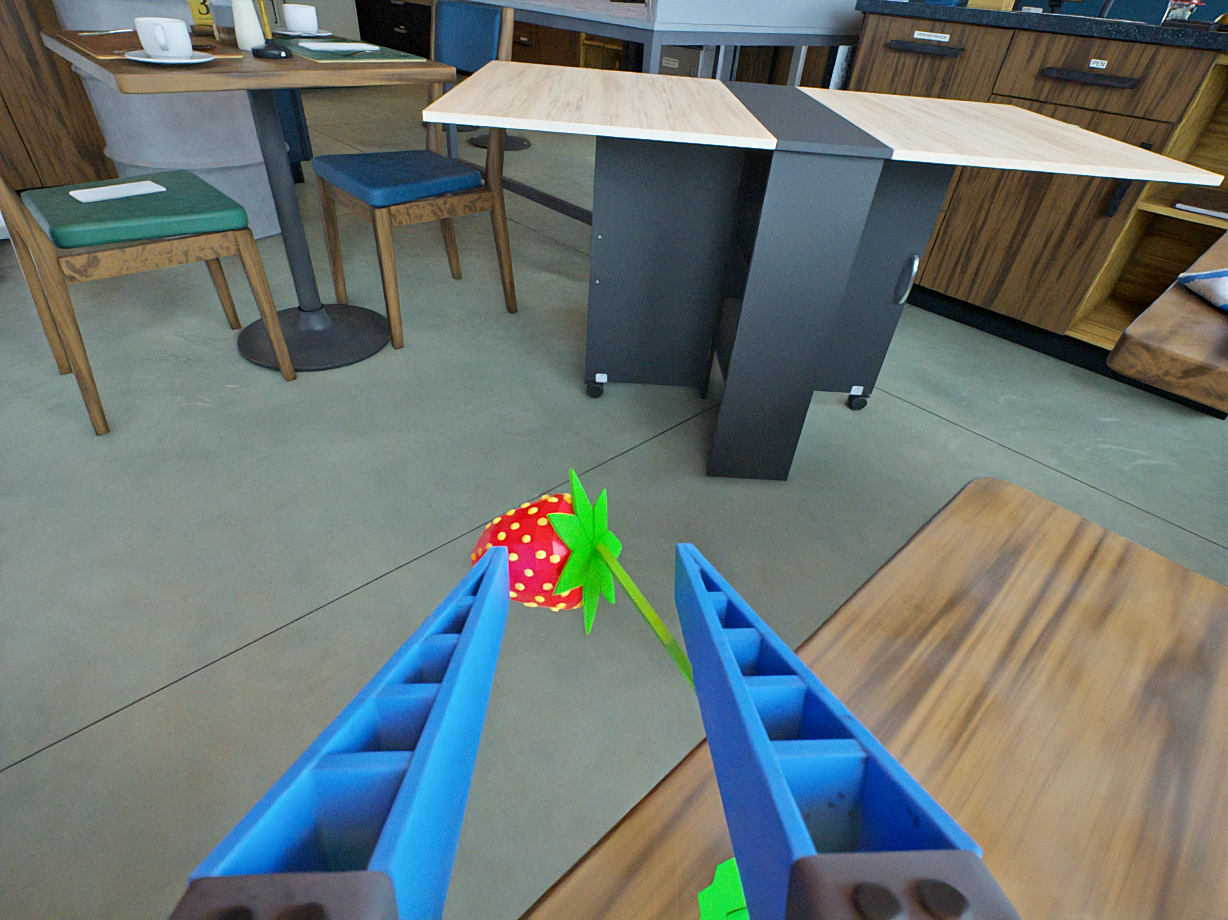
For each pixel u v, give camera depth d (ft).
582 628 3.857
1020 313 7.256
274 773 3.052
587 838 2.927
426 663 0.365
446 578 4.088
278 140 5.311
